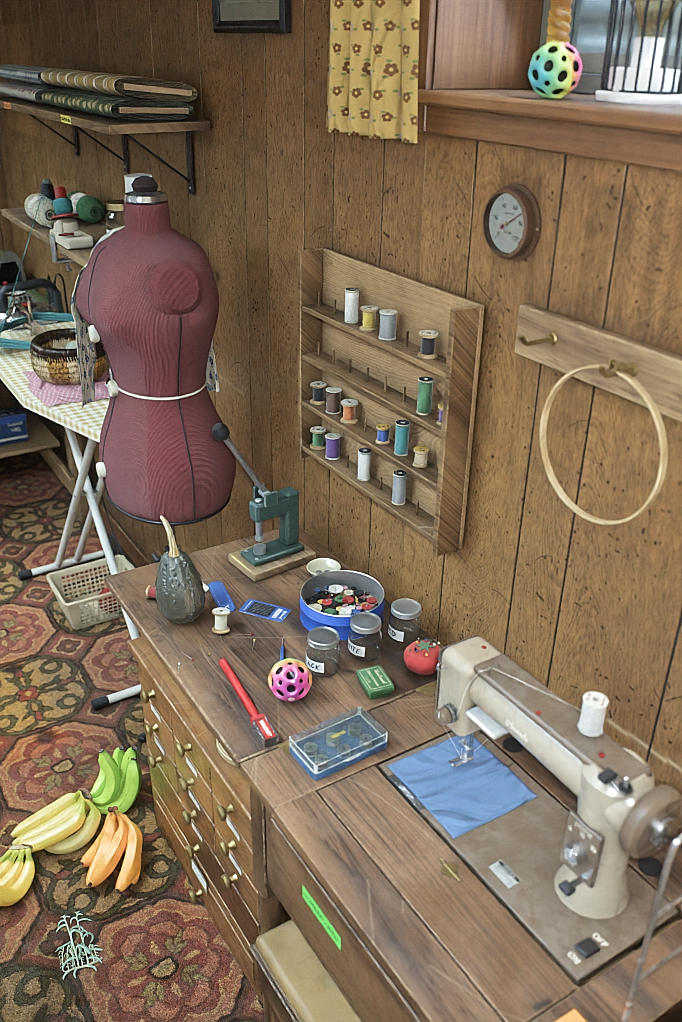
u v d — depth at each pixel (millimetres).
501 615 1478
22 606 3010
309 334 1714
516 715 1140
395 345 1470
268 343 1964
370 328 1535
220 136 1928
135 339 1692
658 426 1032
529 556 1381
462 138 1287
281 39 1631
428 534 1498
